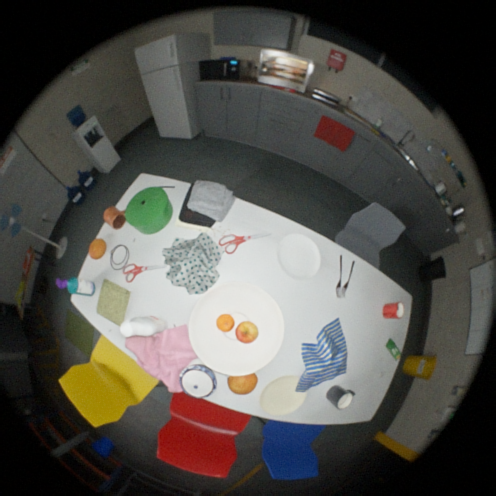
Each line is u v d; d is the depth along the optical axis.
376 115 0.712
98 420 0.347
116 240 0.596
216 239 0.602
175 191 0.657
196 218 0.576
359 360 0.490
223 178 1.562
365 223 0.778
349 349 0.505
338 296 0.543
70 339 1.078
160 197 0.547
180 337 0.510
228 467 0.340
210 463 0.357
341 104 0.887
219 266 0.577
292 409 0.432
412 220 1.216
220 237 0.604
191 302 0.544
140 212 0.530
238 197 1.500
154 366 0.435
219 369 0.413
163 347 0.453
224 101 1.138
